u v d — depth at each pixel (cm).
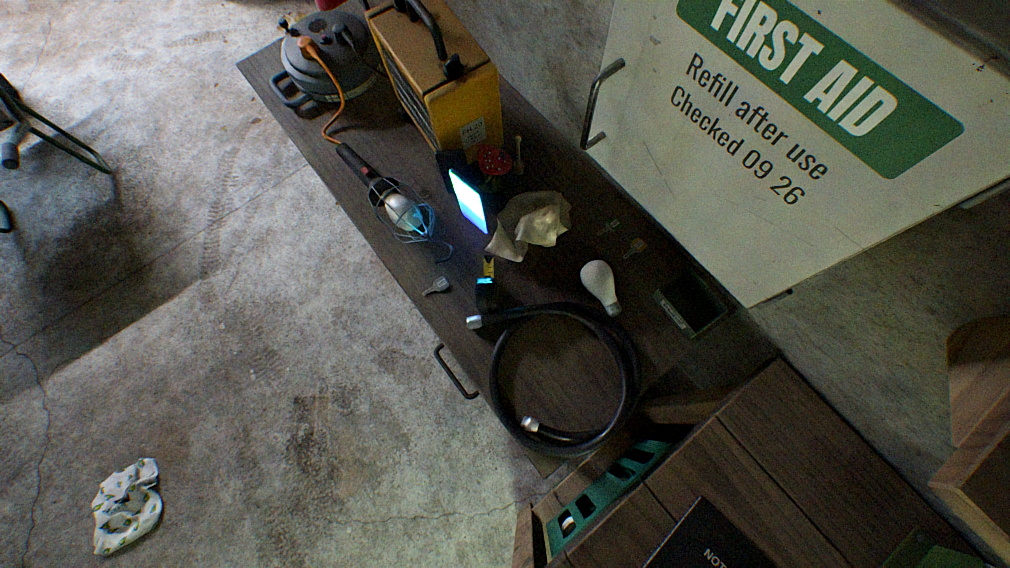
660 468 68.1
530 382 73.0
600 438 67.0
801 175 33.3
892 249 45.9
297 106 91.6
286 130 91.3
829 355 64.6
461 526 141.3
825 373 68.0
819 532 64.7
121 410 156.4
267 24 216.7
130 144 194.8
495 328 76.2
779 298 45.3
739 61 31.5
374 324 164.4
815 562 63.4
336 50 88.6
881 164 27.9
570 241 81.3
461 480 145.9
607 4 57.1
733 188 40.0
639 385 70.7
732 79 33.0
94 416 156.0
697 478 67.5
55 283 173.5
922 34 22.3
